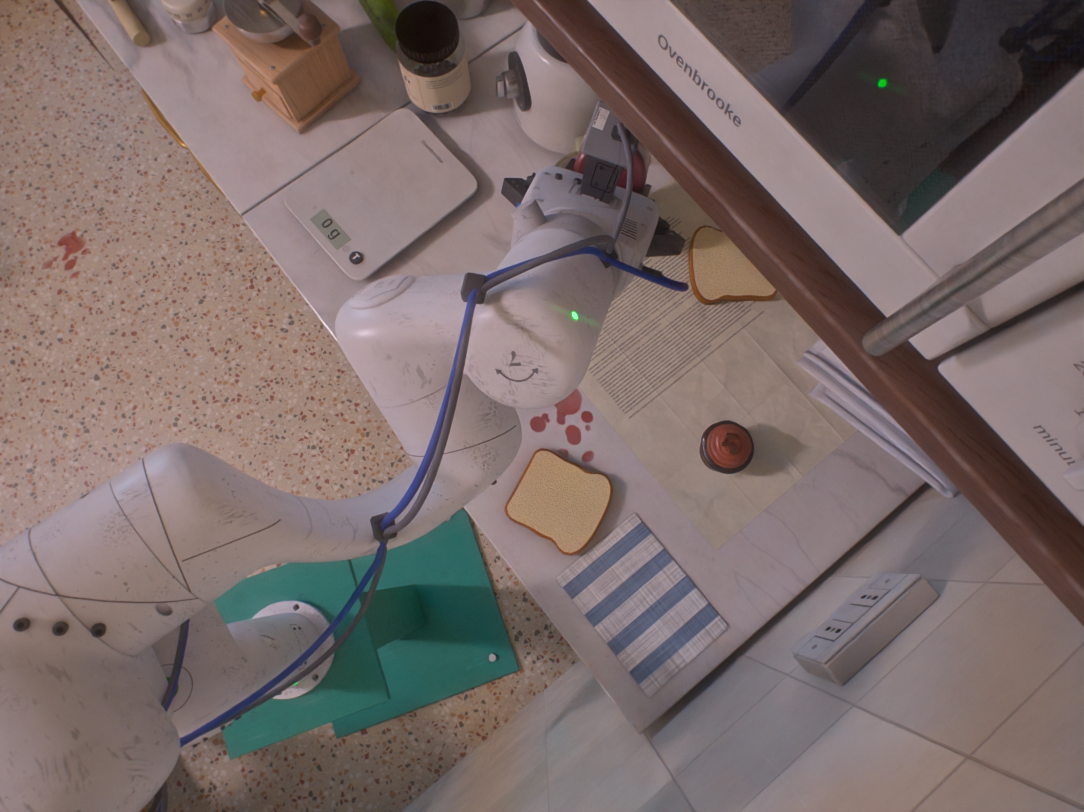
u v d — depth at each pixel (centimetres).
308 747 164.0
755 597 85.4
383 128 96.6
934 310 24.7
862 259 33.1
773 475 88.6
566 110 88.2
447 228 95.4
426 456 32.6
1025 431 31.4
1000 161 23.9
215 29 89.3
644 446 89.2
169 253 190.4
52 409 180.6
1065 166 22.1
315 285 93.4
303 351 184.9
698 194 38.7
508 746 138.4
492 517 87.0
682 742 73.6
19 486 176.2
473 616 169.7
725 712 72.4
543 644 169.7
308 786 162.2
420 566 172.1
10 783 29.4
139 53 100.7
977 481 34.4
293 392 182.4
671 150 38.2
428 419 40.9
